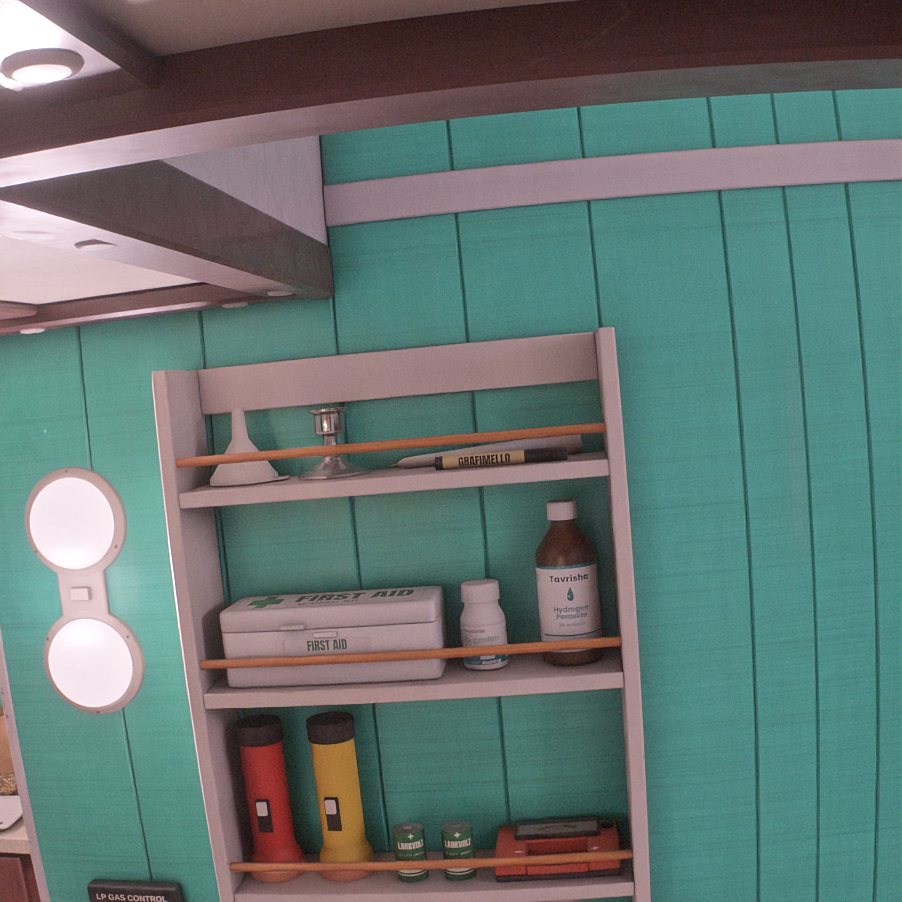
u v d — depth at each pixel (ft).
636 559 3.852
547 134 3.779
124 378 4.003
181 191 2.314
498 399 3.863
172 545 3.633
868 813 3.824
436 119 1.377
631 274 3.785
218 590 3.952
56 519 3.937
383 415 3.910
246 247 2.799
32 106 1.273
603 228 3.784
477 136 3.805
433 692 3.581
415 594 3.748
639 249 3.776
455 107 1.322
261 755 3.799
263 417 3.956
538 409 3.851
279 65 1.237
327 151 3.865
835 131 3.670
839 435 3.746
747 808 3.871
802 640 3.808
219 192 2.591
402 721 3.982
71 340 4.015
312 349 3.920
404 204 3.830
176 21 1.136
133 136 1.285
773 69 1.218
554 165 3.766
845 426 3.742
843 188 3.683
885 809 3.816
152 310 3.778
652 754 3.894
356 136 3.850
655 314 3.786
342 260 3.887
